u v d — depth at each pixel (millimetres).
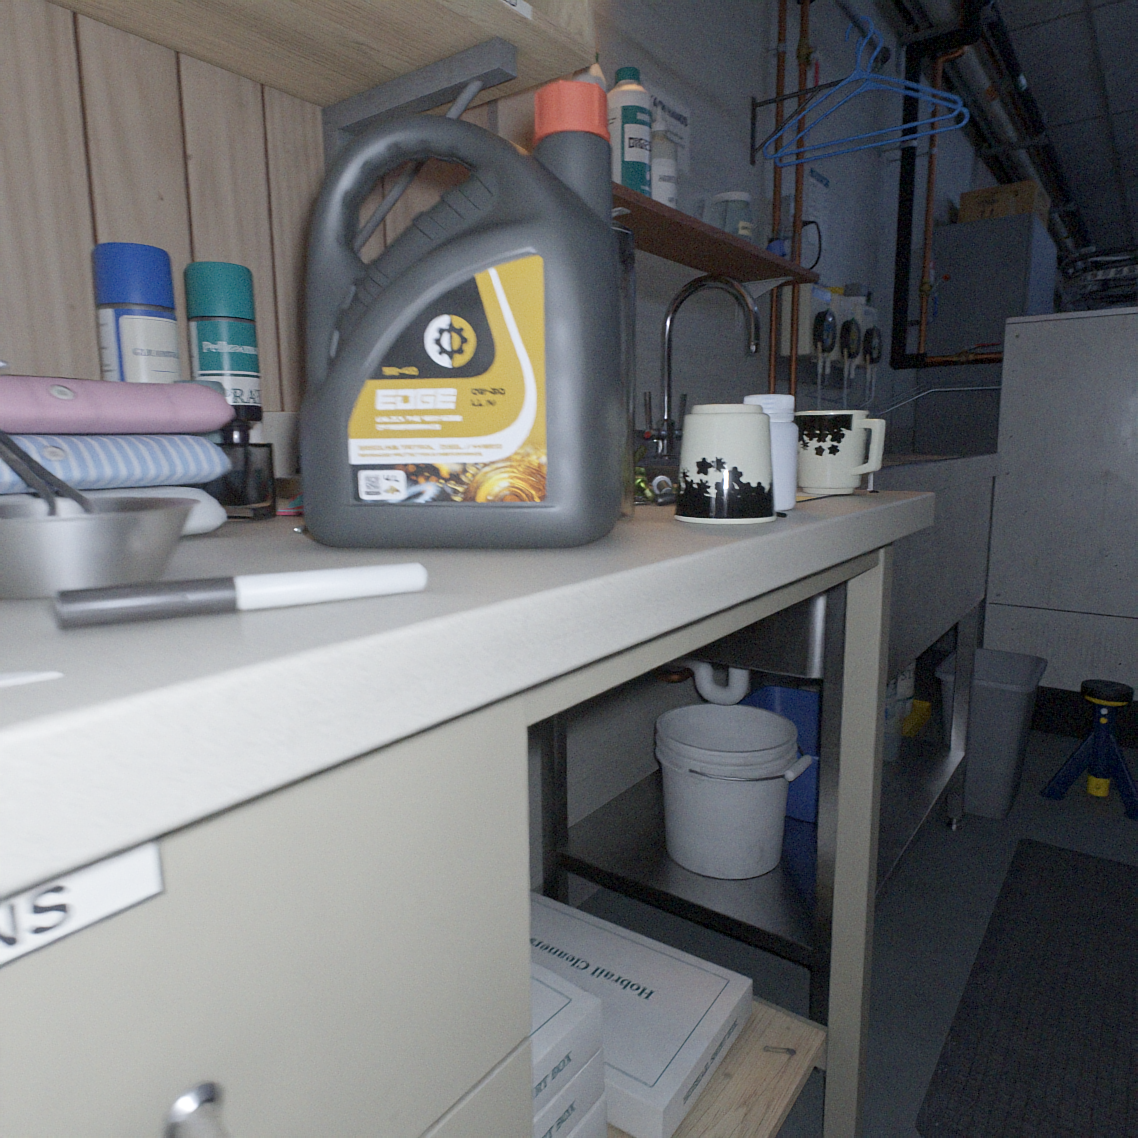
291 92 955
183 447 528
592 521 461
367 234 999
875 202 2787
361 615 299
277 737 240
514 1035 407
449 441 454
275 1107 293
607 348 464
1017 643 2544
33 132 758
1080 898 1616
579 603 361
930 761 1824
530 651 335
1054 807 2022
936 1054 1221
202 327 786
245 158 929
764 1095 905
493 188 461
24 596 332
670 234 1489
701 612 460
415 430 454
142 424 507
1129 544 2334
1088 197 5198
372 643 267
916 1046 1237
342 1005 314
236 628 280
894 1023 1286
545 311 438
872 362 2515
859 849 944
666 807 1414
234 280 788
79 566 334
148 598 281
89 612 274
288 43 837
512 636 325
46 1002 227
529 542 463
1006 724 1899
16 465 419
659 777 1752
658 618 420
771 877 1352
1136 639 2352
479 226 457
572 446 449
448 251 438
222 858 267
